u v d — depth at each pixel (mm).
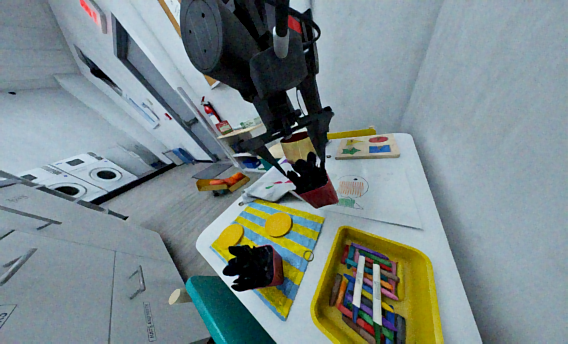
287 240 266
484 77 203
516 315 115
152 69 1597
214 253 300
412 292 155
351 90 766
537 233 112
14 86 2395
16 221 427
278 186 372
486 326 136
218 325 174
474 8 263
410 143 420
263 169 1581
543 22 137
